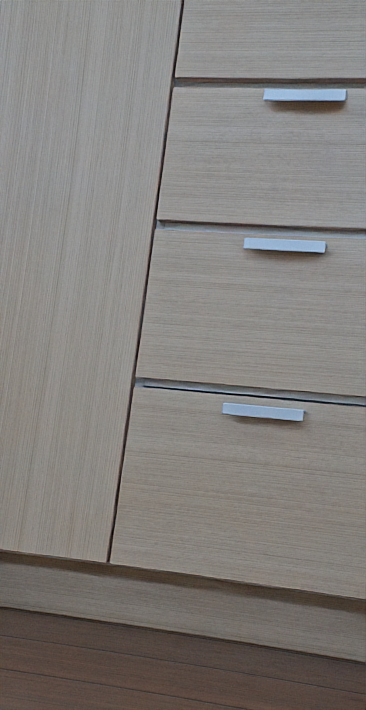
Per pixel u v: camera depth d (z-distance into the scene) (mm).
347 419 962
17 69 1075
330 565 955
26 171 1063
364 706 856
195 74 1028
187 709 801
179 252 1016
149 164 1032
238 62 1019
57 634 994
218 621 1035
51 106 1063
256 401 985
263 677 910
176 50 1041
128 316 1023
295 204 992
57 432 1031
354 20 994
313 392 973
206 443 993
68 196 1050
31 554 1045
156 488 1001
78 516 1018
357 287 971
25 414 1041
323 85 1014
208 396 996
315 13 1004
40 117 1064
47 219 1053
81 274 1039
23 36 1076
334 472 961
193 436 997
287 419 952
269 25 1014
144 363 1015
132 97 1042
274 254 993
